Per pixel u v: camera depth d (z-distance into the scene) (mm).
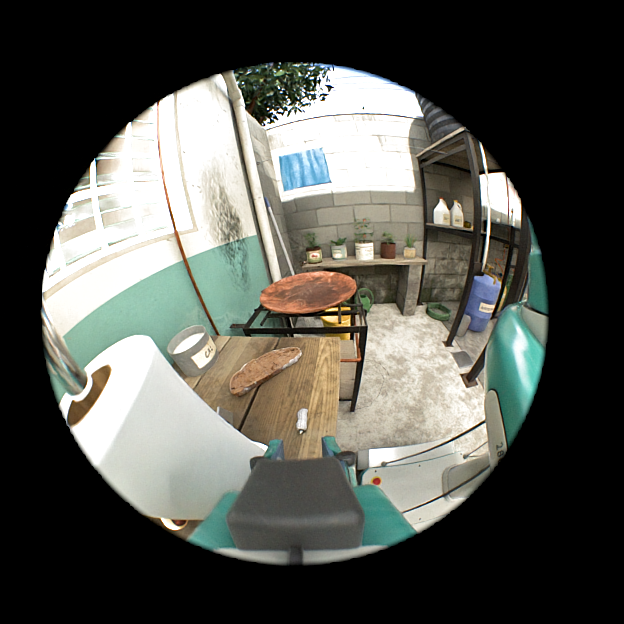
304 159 826
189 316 517
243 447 109
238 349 435
